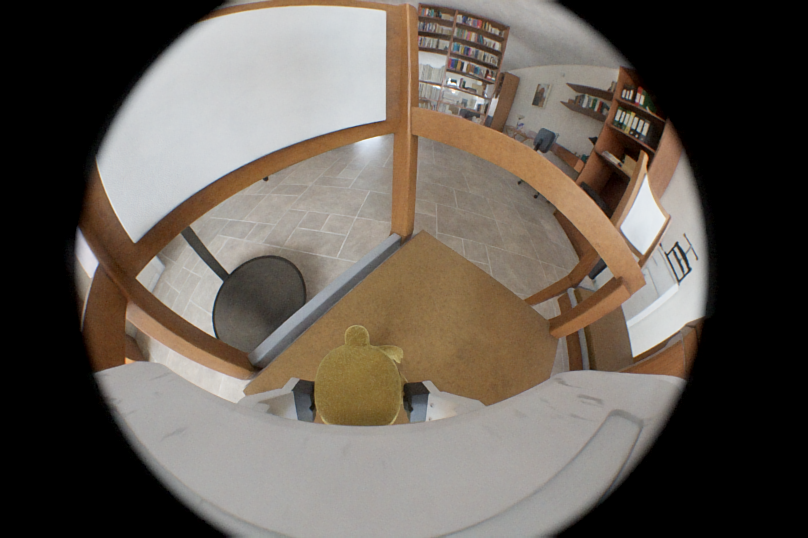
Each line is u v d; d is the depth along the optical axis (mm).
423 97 2016
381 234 990
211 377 427
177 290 597
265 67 63
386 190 1271
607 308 134
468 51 1129
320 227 981
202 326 542
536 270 975
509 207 1404
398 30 90
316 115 138
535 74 1432
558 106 1301
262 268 707
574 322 193
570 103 896
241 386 454
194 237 419
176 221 81
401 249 322
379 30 80
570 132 1285
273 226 959
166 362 348
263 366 216
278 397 54
